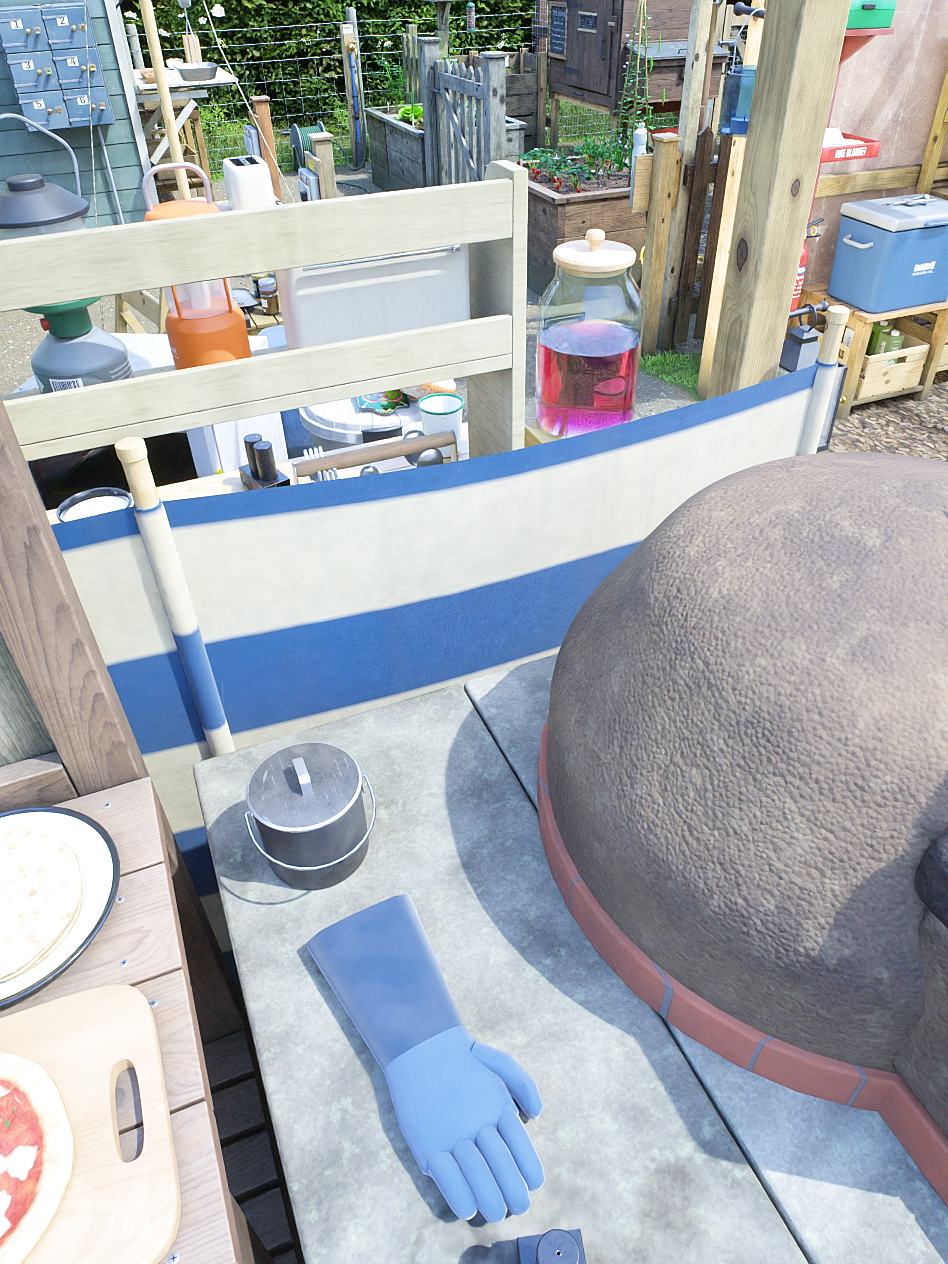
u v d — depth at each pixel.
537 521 1.214
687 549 0.835
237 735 1.261
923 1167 0.724
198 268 0.911
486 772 1.092
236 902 0.950
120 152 4.836
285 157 7.727
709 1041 0.810
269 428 2.183
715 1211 0.711
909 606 0.705
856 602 0.718
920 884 0.641
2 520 0.754
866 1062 0.738
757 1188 0.724
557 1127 0.766
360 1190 0.728
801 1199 0.717
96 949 0.820
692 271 3.943
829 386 1.308
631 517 1.292
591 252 1.235
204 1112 0.704
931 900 0.632
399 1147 0.754
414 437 1.263
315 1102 0.785
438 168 5.929
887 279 3.272
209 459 1.842
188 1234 0.636
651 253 3.808
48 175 4.763
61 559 0.849
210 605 1.111
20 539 0.770
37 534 0.774
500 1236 0.700
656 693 0.781
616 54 6.522
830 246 3.644
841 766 0.667
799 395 1.311
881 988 0.673
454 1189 0.696
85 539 1.002
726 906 0.718
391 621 1.222
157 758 1.239
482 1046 0.791
